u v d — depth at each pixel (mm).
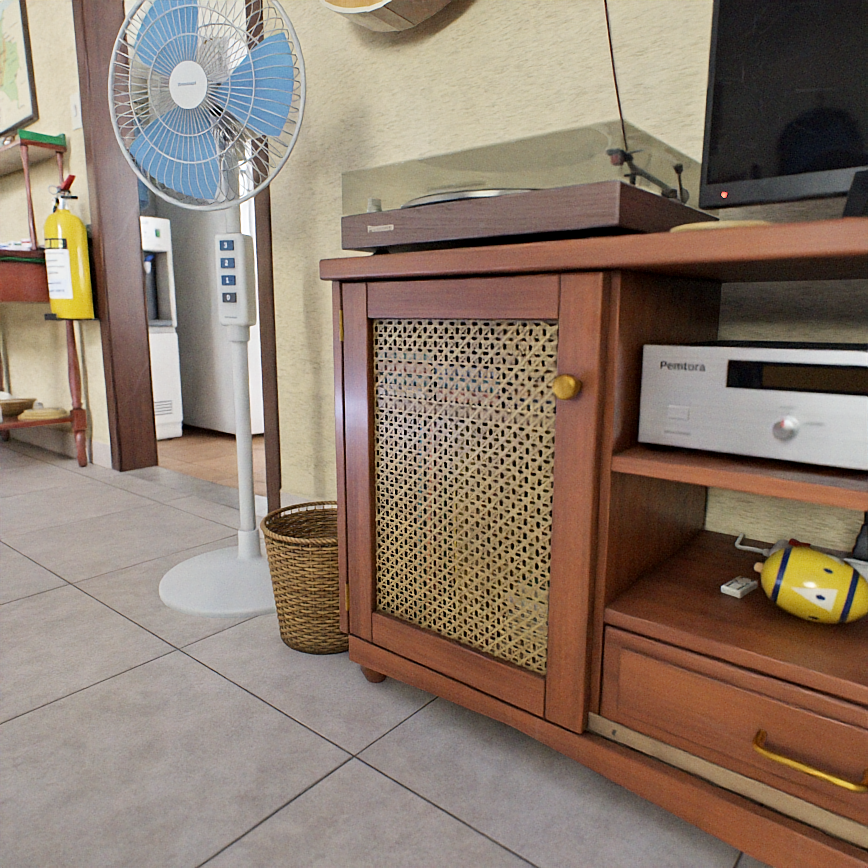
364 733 916
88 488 2203
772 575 717
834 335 932
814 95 676
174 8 1146
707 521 1082
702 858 707
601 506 733
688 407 699
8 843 724
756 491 627
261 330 1763
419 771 840
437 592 898
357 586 983
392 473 997
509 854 712
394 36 1356
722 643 668
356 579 982
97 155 2238
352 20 1293
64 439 2705
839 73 660
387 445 919
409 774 835
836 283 922
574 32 1113
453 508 858
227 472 2432
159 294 2998
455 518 909
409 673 939
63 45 2268
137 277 2392
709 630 695
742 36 710
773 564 722
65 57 2270
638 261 634
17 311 2860
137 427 2456
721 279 872
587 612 740
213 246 2920
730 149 732
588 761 766
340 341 935
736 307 1009
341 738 905
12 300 2251
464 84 1265
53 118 2391
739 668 660
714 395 683
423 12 1214
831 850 609
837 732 605
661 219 762
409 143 1369
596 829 746
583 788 811
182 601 1295
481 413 809
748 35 706
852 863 599
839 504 584
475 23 1231
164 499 2073
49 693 1011
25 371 2895
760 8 696
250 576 1364
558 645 768
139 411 2455
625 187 677
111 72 1242
